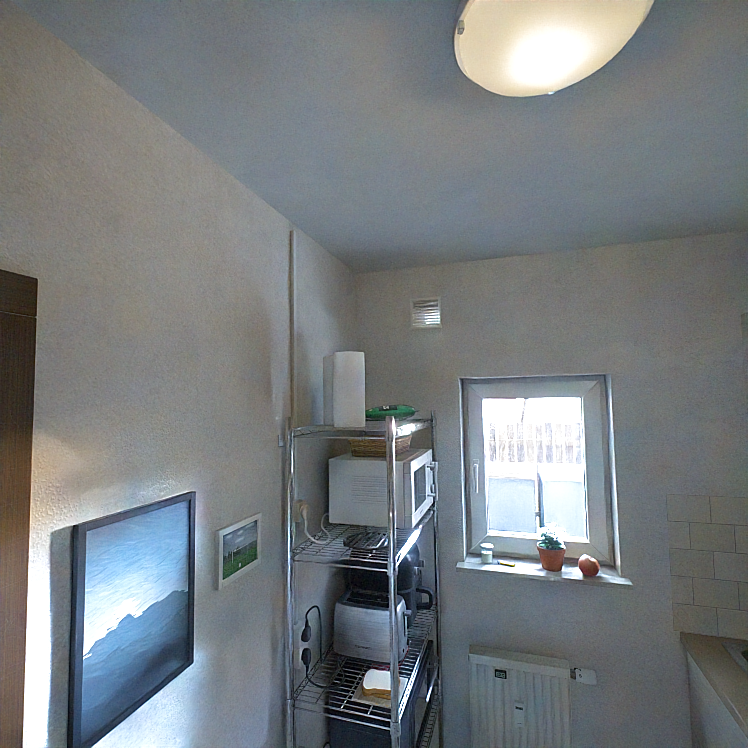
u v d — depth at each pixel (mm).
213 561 1133
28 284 706
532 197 1435
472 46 755
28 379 701
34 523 717
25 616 685
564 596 1884
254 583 1304
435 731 2019
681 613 1750
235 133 1069
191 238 1095
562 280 1955
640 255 1864
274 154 1162
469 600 2004
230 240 1249
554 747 1782
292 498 1444
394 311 2190
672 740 1737
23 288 699
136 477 912
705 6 740
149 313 960
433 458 2063
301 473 1613
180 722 1005
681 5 738
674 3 734
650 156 1200
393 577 1315
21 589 681
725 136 1113
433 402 2104
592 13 673
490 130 1073
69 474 776
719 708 1461
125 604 866
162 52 819
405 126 1052
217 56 831
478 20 710
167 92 925
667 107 998
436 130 1070
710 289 1779
